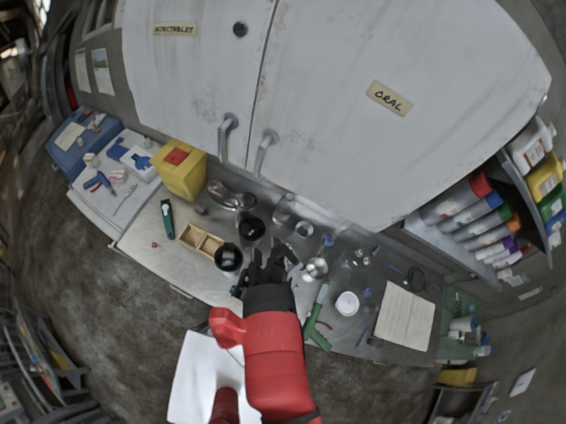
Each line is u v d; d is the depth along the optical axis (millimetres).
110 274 1179
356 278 838
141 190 780
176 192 720
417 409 1223
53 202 1129
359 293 808
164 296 1275
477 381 1014
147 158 779
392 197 381
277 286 243
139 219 678
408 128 252
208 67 270
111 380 737
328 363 1372
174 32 211
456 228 523
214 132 409
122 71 548
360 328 733
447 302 1016
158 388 901
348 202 448
